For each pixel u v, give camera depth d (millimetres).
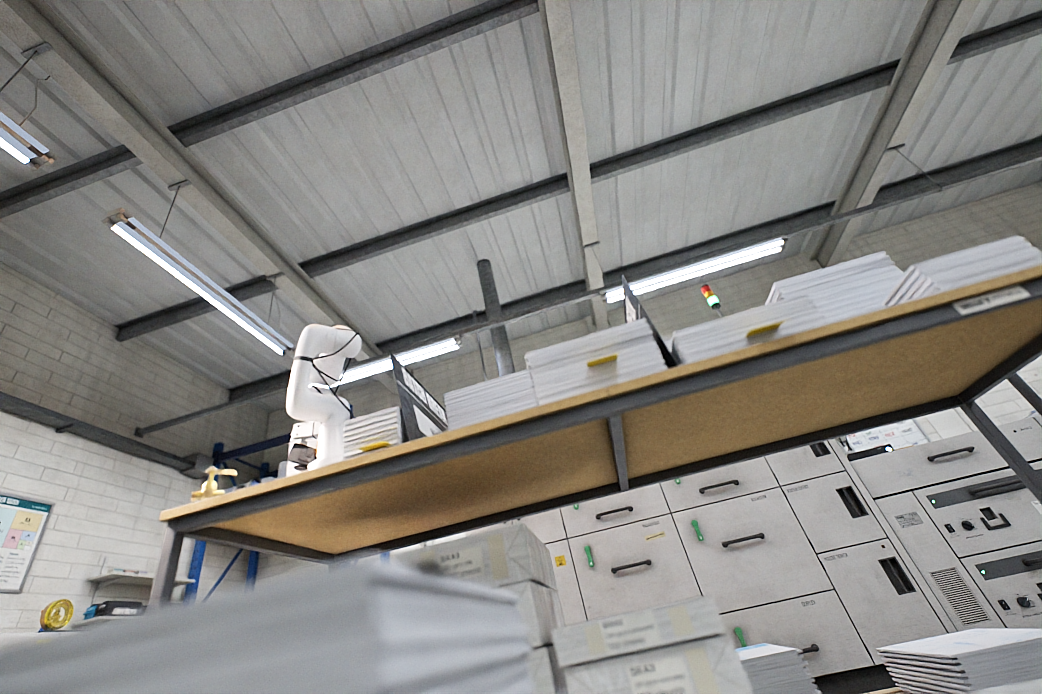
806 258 5591
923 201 5269
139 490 4348
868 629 2198
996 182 5225
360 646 277
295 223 3999
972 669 1171
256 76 3016
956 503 2376
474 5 2909
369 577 302
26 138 2127
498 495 1402
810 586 2340
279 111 3086
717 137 3882
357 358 5109
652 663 845
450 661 360
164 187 3554
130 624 318
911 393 1306
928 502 2408
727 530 2563
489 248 4655
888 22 3478
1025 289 866
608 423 1052
